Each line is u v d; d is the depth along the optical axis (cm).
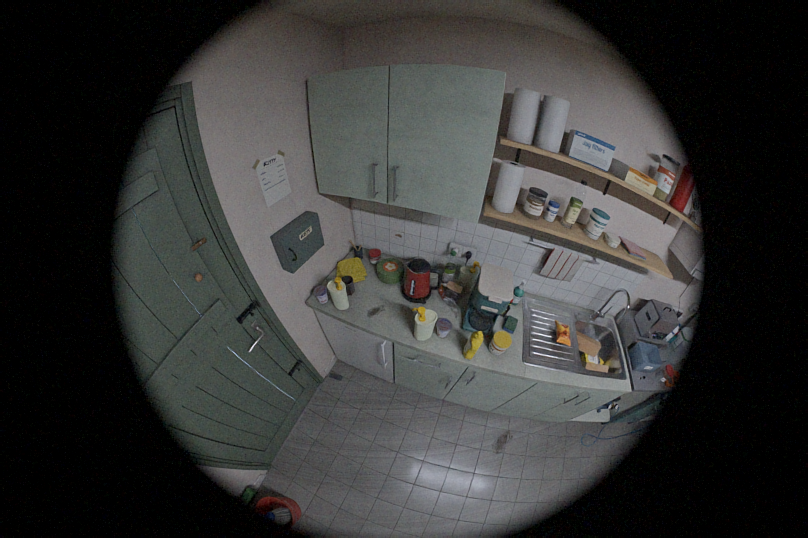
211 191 50.7
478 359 94.6
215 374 62.0
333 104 71.6
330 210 122.1
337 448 115.9
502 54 61.0
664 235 67.8
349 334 125.0
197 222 49.4
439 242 133.1
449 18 56.7
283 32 45.9
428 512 80.2
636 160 59.7
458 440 125.2
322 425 128.6
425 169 77.5
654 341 76.1
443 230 126.9
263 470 84.7
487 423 134.5
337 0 40.6
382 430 131.1
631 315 95.4
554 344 98.9
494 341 92.1
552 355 93.7
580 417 114.8
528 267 119.4
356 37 72.5
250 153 61.5
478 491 90.9
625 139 57.7
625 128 54.9
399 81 59.6
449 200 81.7
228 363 69.5
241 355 77.3
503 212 90.3
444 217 121.5
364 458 112.3
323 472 99.0
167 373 37.0
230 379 70.3
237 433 70.4
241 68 41.3
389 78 60.4
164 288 39.2
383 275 128.4
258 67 46.8
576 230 84.2
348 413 139.4
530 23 45.0
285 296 101.7
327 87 67.3
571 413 101.8
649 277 84.6
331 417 134.9
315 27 56.5
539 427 125.3
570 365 87.6
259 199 72.8
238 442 69.8
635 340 90.6
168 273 40.5
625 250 73.7
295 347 115.2
